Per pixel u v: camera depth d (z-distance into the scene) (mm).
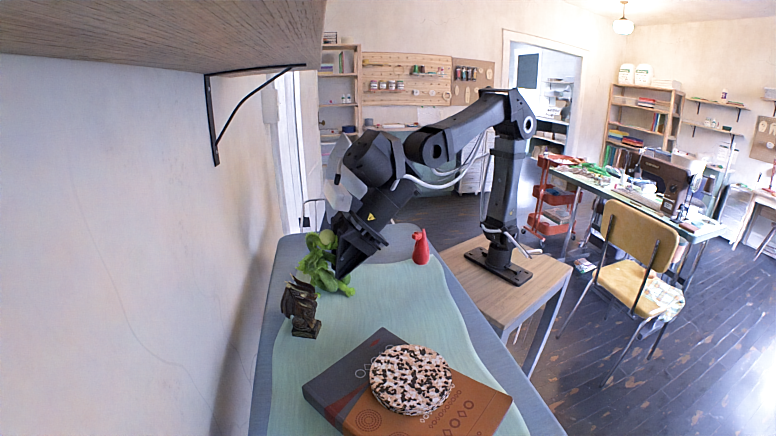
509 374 370
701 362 1134
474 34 3259
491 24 3240
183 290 318
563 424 1017
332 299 528
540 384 1233
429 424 284
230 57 289
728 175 2502
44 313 113
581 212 3245
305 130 2174
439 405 304
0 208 90
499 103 530
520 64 6682
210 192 446
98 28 100
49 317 116
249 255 662
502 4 3147
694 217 1249
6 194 94
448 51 3292
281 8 142
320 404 305
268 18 159
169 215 303
